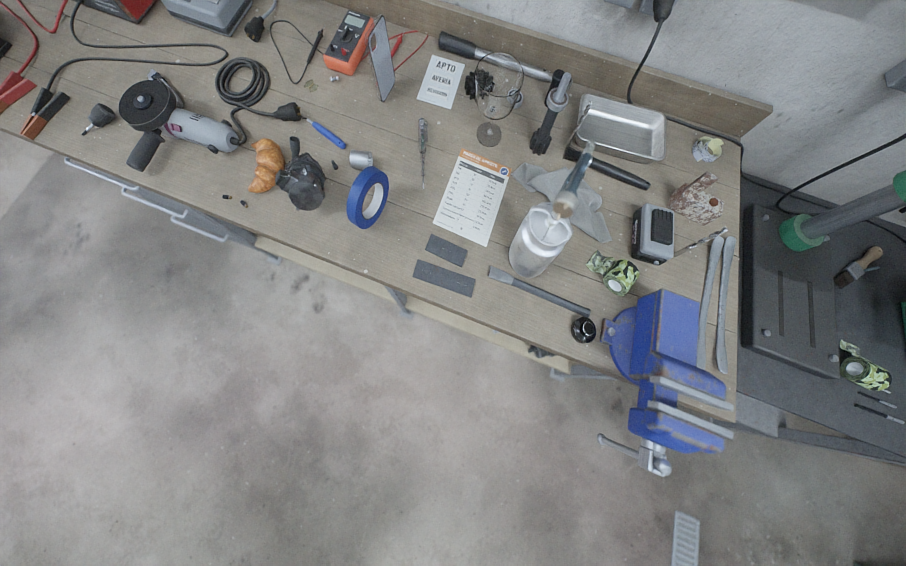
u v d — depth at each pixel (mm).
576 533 1291
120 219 1630
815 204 842
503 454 1367
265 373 1435
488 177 721
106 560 1223
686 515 1317
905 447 675
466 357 1480
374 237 672
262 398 1405
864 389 707
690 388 457
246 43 817
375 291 1354
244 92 753
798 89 676
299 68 798
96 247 1584
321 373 1442
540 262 563
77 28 816
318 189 619
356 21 797
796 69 647
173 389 1405
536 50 771
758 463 1384
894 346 737
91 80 770
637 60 743
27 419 1355
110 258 1569
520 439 1386
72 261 1560
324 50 818
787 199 844
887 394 705
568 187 441
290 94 774
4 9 828
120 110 654
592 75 774
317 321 1509
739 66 679
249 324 1496
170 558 1231
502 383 1451
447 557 1256
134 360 1435
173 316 1497
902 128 668
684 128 778
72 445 1332
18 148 1734
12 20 818
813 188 862
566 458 1369
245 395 1406
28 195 1655
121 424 1360
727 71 695
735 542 1297
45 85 762
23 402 1374
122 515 1266
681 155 754
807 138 755
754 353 723
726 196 725
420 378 1447
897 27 544
